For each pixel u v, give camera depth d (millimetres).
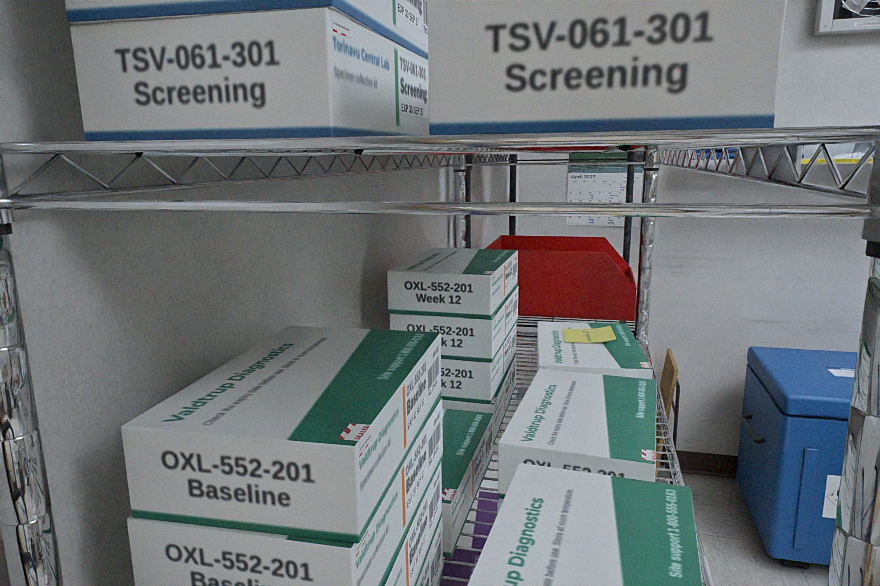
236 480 373
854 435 239
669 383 2476
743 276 2582
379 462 399
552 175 2679
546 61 280
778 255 2534
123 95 340
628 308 1547
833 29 2267
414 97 444
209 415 396
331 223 814
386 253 1033
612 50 273
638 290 1443
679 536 474
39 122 386
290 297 712
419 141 256
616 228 2662
